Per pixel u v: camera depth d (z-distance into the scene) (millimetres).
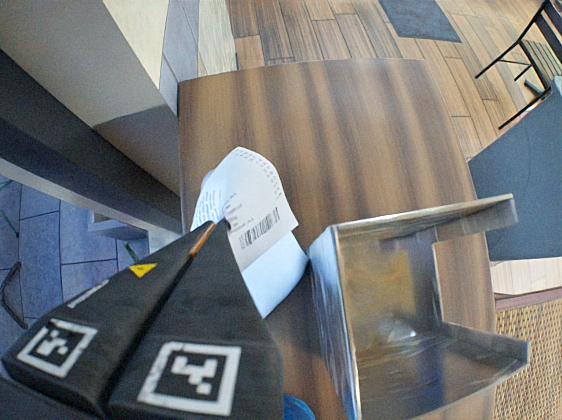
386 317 227
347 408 115
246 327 67
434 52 1464
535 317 418
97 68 177
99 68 178
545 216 594
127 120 260
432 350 172
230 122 272
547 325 412
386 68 283
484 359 126
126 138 293
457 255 239
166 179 442
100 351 54
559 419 907
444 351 163
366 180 256
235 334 64
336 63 285
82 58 161
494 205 131
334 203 253
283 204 198
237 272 97
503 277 1171
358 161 260
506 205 120
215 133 270
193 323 67
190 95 280
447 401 99
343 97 275
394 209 250
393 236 229
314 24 1510
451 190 253
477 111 1371
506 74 1442
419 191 253
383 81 279
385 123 268
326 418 212
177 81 287
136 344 65
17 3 89
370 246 240
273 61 1448
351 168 259
